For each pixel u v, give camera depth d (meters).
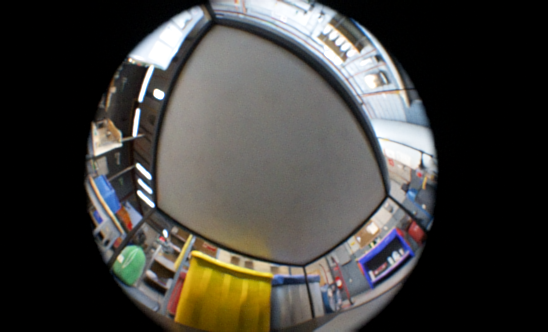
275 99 0.326
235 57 0.245
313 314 0.419
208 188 0.494
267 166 0.442
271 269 1.454
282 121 0.362
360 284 1.086
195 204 0.546
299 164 0.436
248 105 0.338
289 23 0.484
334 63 0.809
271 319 0.488
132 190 3.487
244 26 0.152
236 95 0.319
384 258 0.968
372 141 0.335
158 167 0.443
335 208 0.554
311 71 0.263
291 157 0.423
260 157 0.425
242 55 0.242
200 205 0.548
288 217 0.573
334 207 0.550
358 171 0.442
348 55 0.466
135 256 0.441
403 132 0.438
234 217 0.577
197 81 0.279
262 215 0.565
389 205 1.458
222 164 0.439
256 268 1.350
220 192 0.503
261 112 0.349
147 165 3.267
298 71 0.269
